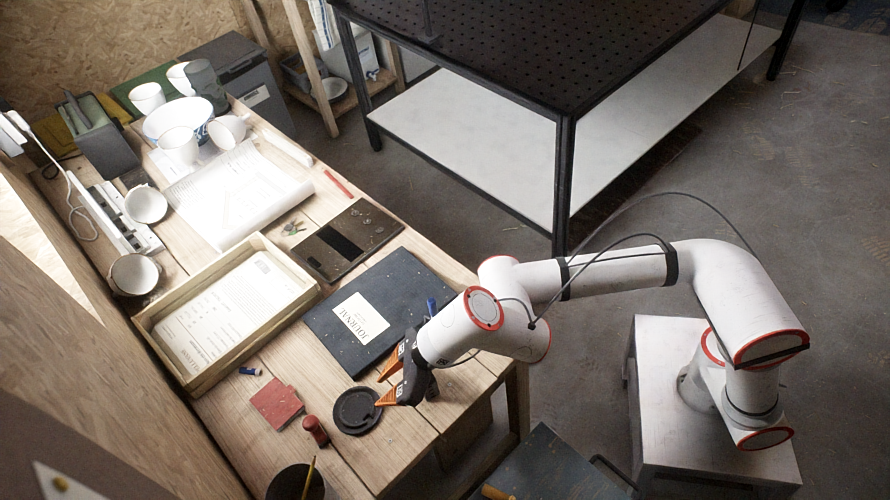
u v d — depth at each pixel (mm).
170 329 1312
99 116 1688
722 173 2488
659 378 1487
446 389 1143
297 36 2566
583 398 1883
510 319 899
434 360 915
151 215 1585
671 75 2612
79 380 592
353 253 1401
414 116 2645
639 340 1566
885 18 3077
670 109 2452
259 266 1408
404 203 2605
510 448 1632
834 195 2330
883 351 1876
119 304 1423
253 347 1243
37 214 1301
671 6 1939
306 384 1189
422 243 1412
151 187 1529
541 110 1729
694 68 2626
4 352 471
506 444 1611
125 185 1692
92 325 882
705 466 1331
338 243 1430
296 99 3283
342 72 3098
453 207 2549
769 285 922
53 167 1812
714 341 1306
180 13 2681
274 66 3073
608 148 2335
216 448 1126
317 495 1032
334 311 1279
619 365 1946
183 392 1213
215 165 1661
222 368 1208
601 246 2299
